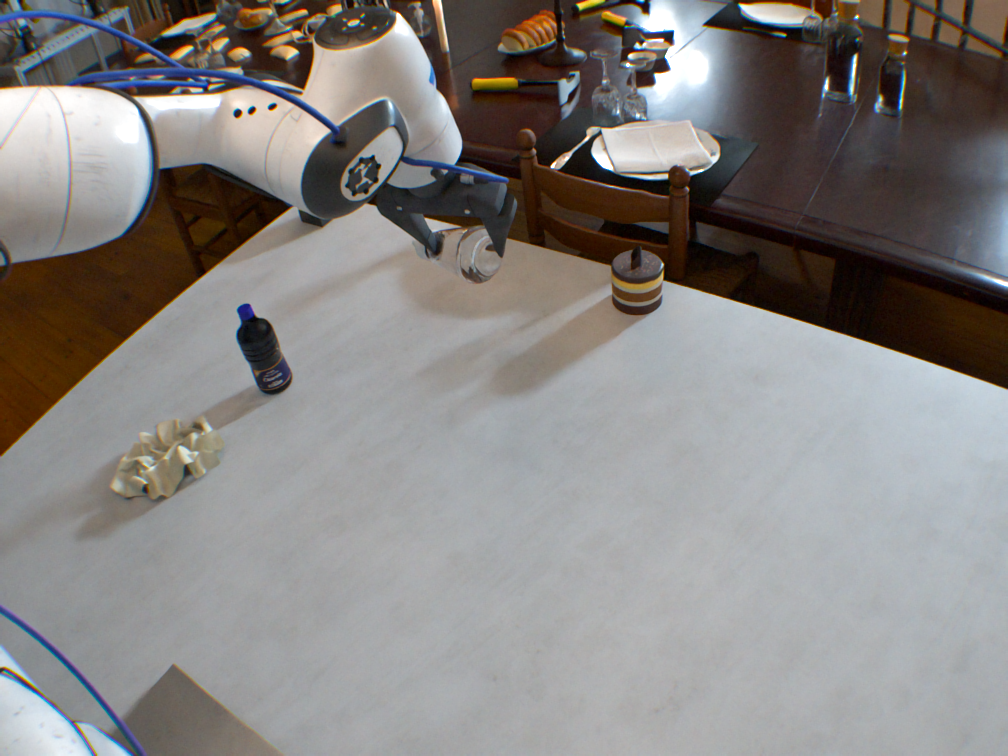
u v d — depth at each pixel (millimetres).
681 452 1028
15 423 2310
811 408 1057
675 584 883
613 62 1950
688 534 932
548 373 1167
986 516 881
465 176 734
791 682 771
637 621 854
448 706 801
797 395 1078
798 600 844
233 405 1193
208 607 919
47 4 3843
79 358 2529
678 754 731
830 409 1051
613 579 899
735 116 1650
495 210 750
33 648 877
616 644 836
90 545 1006
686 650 819
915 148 1498
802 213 1338
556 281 1332
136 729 777
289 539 989
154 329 1375
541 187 1486
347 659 853
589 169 1515
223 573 957
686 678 794
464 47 2161
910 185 1387
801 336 1167
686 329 1207
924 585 828
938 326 2167
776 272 2431
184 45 2752
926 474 946
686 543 923
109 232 421
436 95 640
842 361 1118
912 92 1720
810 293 2338
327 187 570
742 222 1354
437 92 648
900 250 1233
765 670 787
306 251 1499
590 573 909
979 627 772
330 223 1568
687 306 1247
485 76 1960
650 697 784
